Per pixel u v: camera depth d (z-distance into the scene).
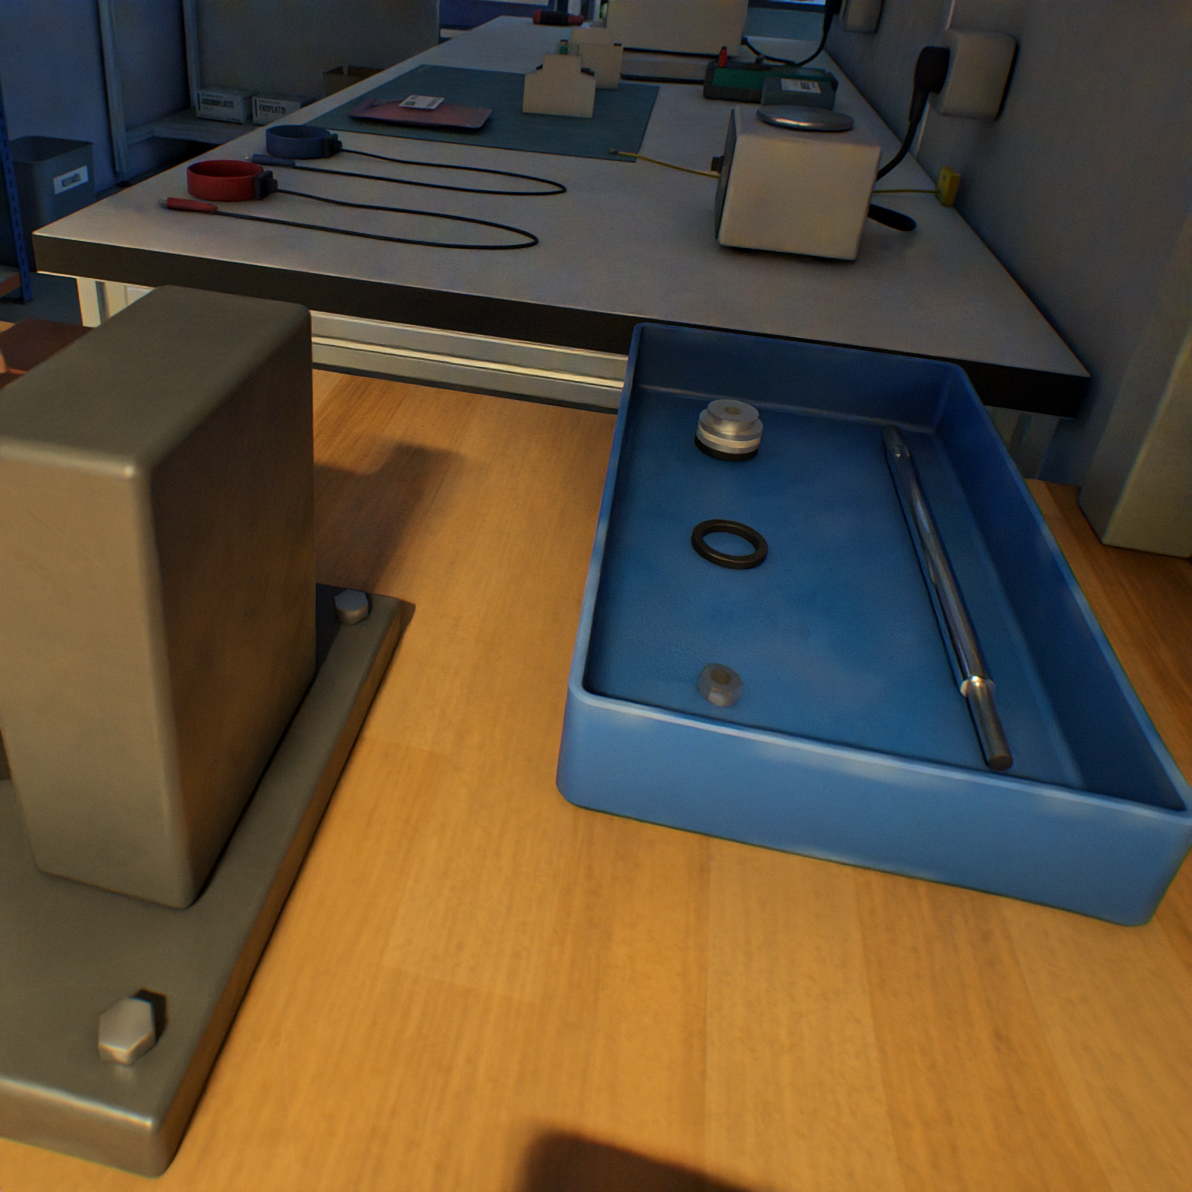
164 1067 0.207
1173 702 0.354
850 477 0.478
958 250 0.779
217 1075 0.225
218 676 0.233
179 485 0.196
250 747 0.263
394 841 0.285
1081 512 0.470
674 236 0.772
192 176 0.782
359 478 0.460
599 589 0.382
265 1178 0.207
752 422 0.479
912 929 0.268
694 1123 0.221
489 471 0.473
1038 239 0.706
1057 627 0.345
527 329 0.637
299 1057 0.229
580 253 0.721
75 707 0.213
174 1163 0.209
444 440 0.498
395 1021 0.239
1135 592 0.414
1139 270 0.546
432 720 0.328
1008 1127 0.227
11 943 0.230
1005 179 0.797
